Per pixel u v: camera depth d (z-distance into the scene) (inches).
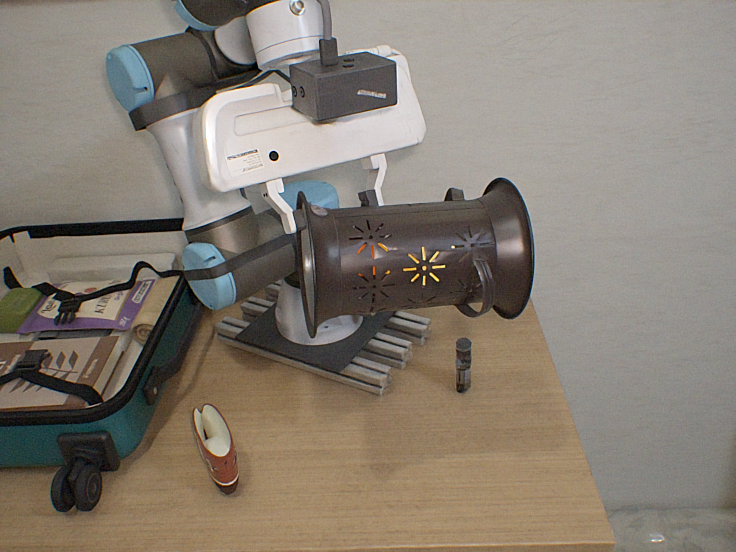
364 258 20.53
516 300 22.17
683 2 38.54
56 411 29.26
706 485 59.26
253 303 41.48
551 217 45.92
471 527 27.46
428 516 28.08
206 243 31.13
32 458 30.68
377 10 39.20
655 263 47.60
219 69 31.39
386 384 34.92
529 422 32.39
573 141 43.05
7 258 45.42
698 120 42.13
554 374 35.29
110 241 45.95
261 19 20.55
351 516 28.35
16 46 40.82
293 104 19.54
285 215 21.76
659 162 43.65
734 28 39.21
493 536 27.01
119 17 39.78
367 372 34.65
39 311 40.63
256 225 32.17
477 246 21.22
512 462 30.29
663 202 45.12
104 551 27.72
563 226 46.26
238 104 20.14
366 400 34.58
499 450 30.97
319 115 18.21
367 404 34.31
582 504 28.05
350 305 21.15
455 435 31.99
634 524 59.86
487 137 43.06
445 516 28.02
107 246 46.15
